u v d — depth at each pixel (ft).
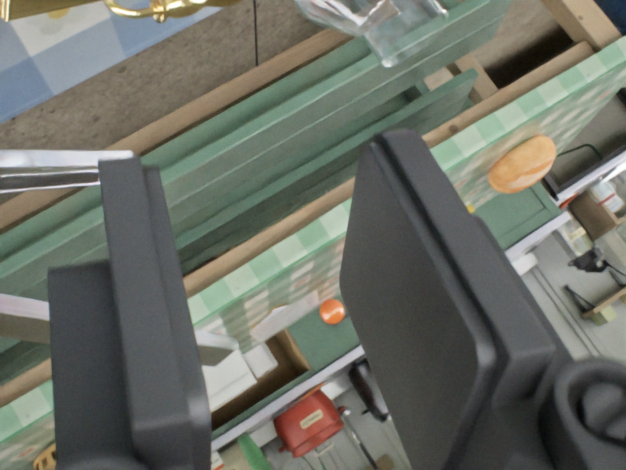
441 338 0.276
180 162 5.551
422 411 0.303
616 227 14.146
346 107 6.291
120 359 0.259
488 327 0.254
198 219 7.509
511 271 0.309
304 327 11.246
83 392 0.248
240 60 7.761
